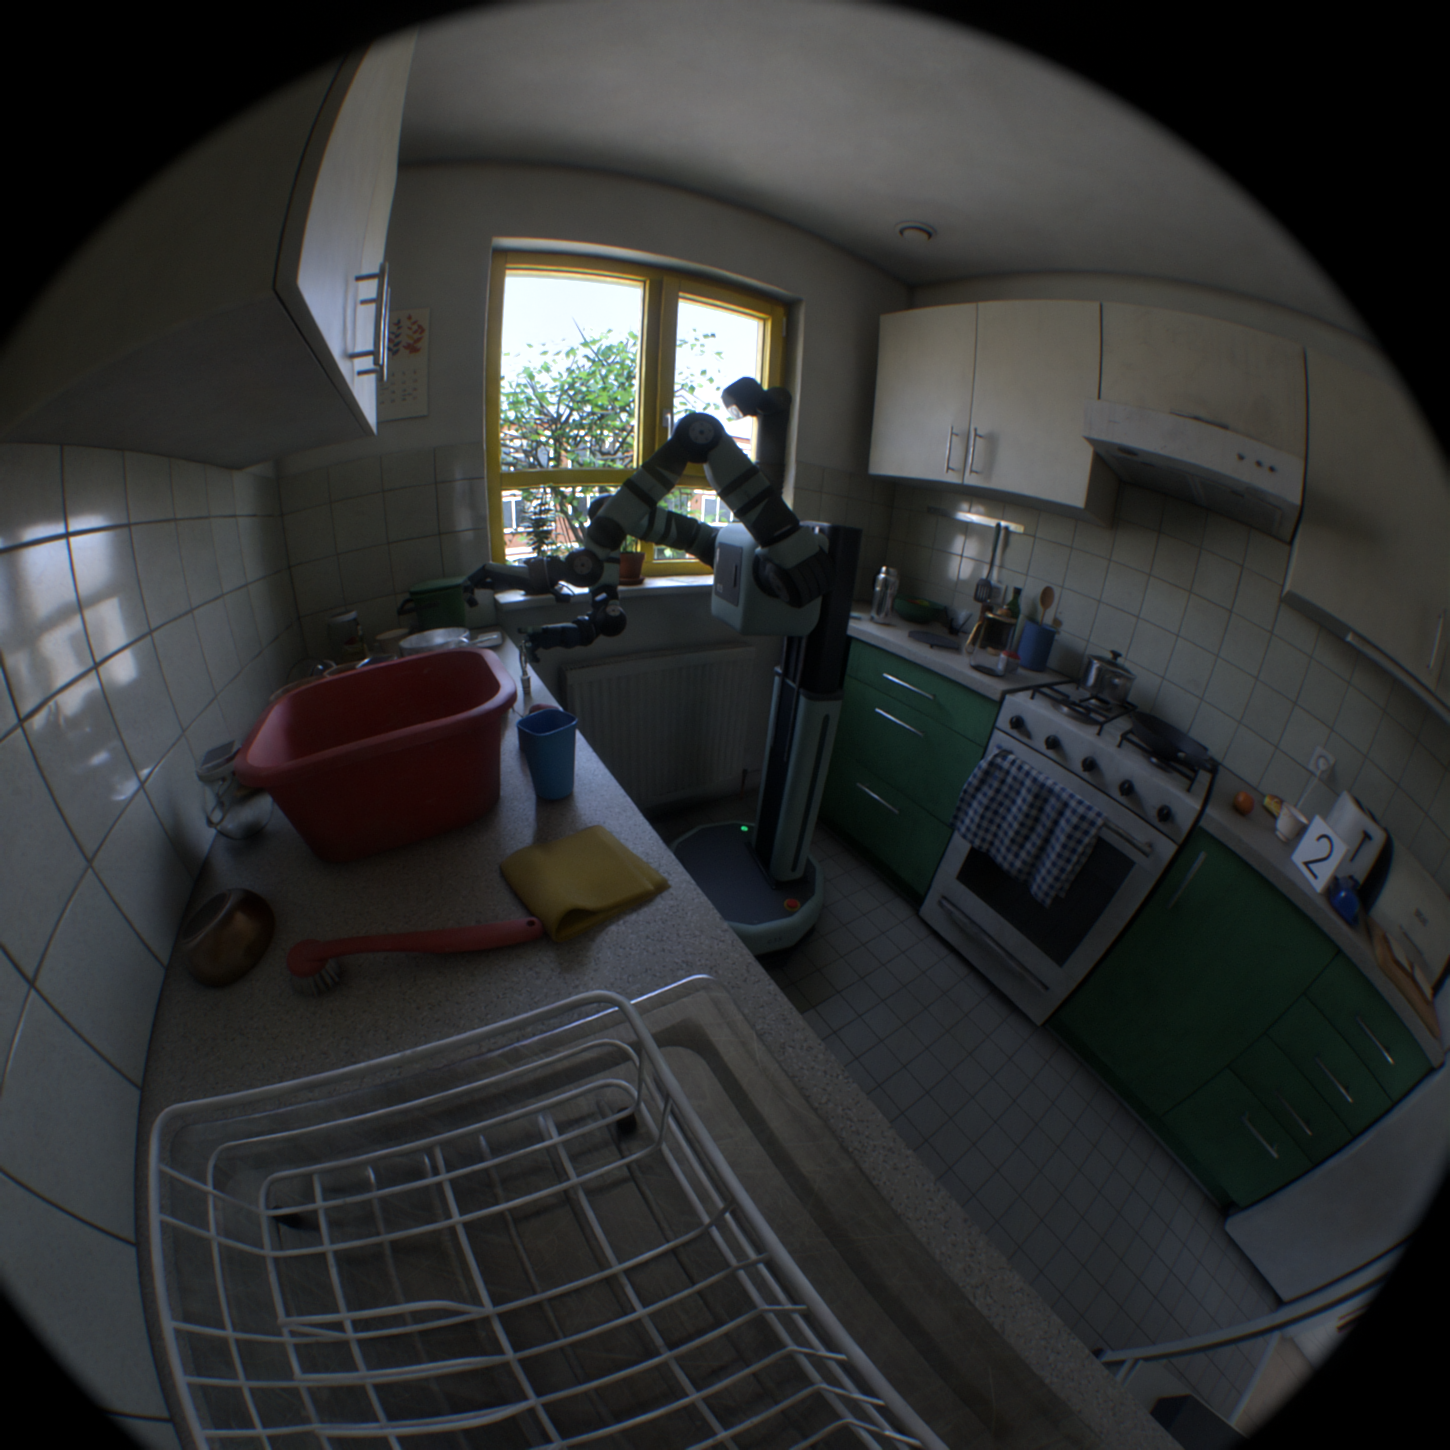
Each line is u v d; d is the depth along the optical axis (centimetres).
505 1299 17.9
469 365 85.9
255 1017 29.8
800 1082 31.3
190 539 40.9
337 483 87.3
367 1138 24.5
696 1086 31.4
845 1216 22.9
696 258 86.6
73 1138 9.2
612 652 159.4
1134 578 101.4
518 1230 21.8
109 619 24.6
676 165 53.6
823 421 141.3
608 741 166.2
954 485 128.2
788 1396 13.6
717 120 32.5
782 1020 35.7
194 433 27.4
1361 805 41.2
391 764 43.3
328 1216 19.2
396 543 105.6
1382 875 31.9
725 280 98.9
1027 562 134.5
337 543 96.5
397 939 35.8
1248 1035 56.7
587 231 70.0
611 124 33.1
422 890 45.0
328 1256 15.8
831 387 133.4
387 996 34.5
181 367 13.1
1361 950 29.3
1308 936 44.0
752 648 174.1
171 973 30.4
